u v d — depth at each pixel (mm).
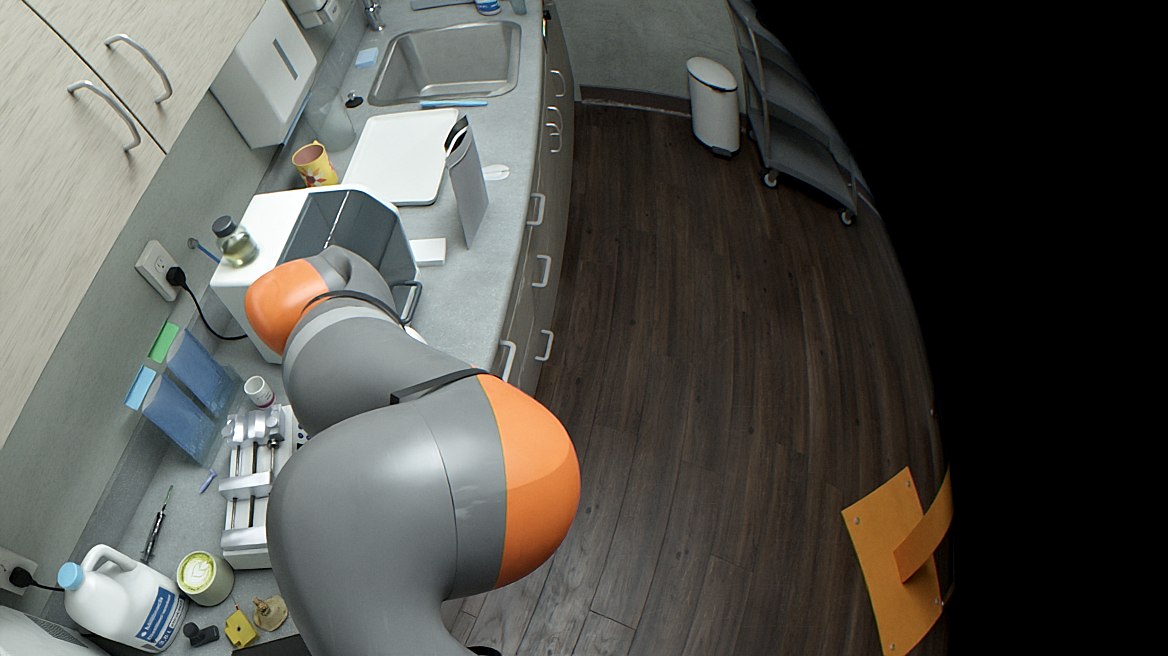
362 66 1010
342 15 980
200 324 1073
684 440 888
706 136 644
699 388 851
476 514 240
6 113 409
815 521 523
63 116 440
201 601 930
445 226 777
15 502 990
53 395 952
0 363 516
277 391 981
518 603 1201
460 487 241
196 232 998
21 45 382
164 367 1084
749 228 622
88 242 518
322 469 292
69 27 395
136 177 516
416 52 949
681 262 876
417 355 329
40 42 390
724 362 779
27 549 1046
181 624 988
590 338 1143
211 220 1008
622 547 1004
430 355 322
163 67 471
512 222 673
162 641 965
